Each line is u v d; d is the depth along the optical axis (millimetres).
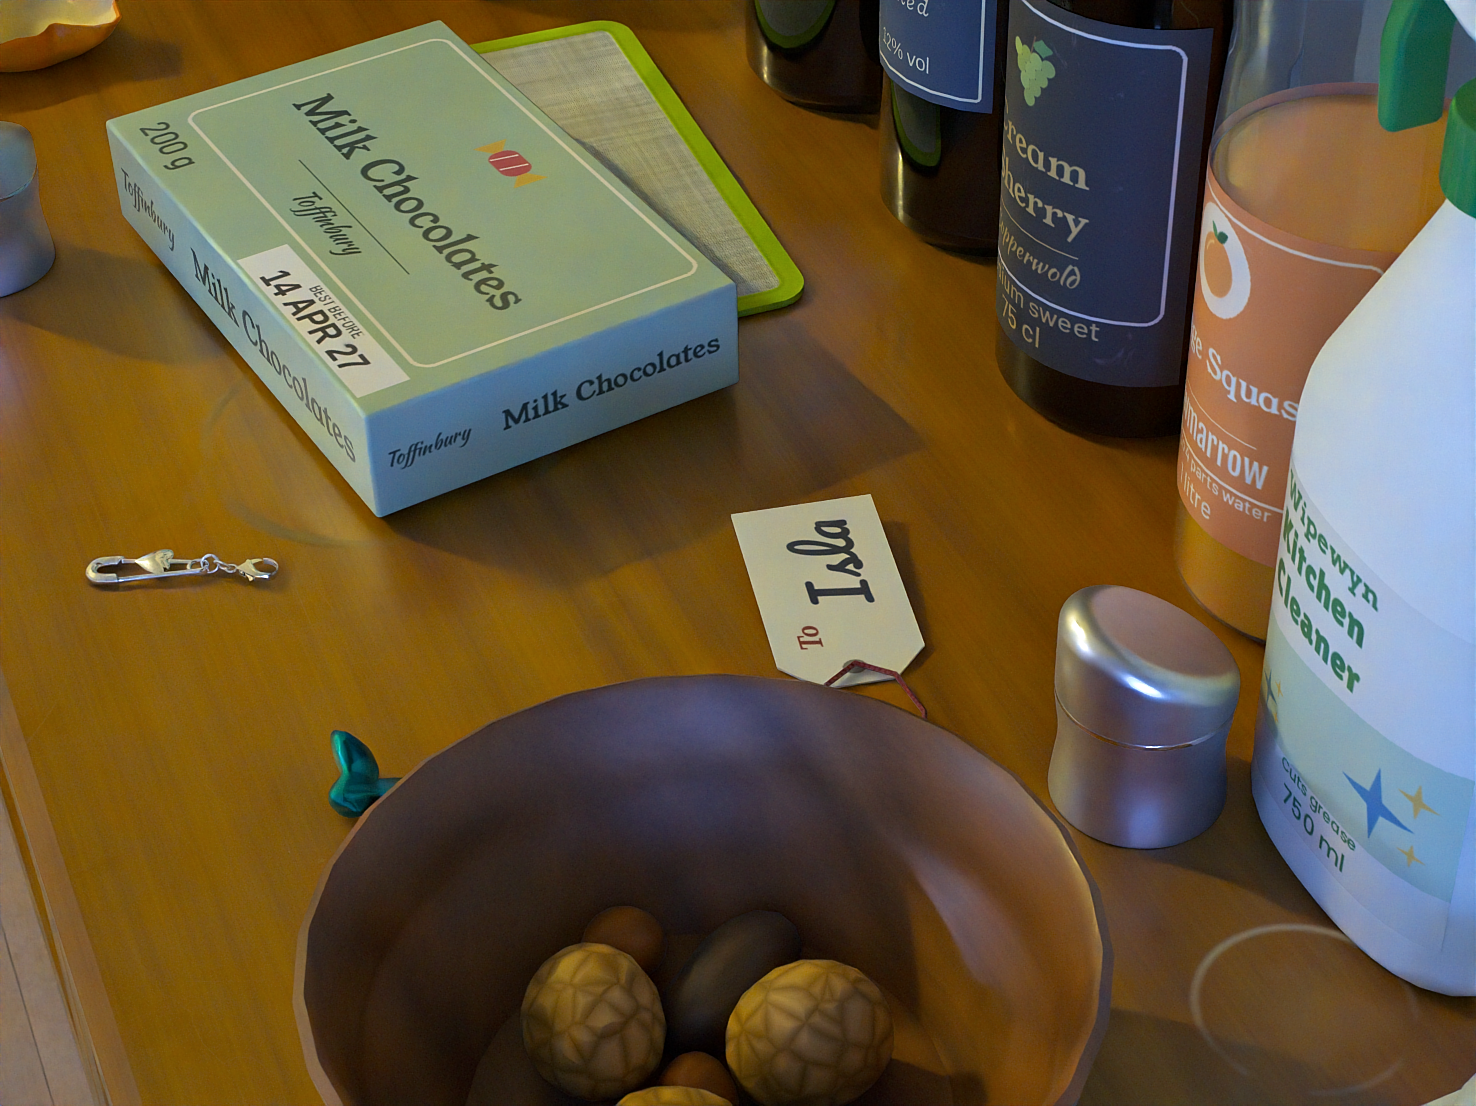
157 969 669
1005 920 627
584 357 802
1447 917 633
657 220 845
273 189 863
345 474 805
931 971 640
